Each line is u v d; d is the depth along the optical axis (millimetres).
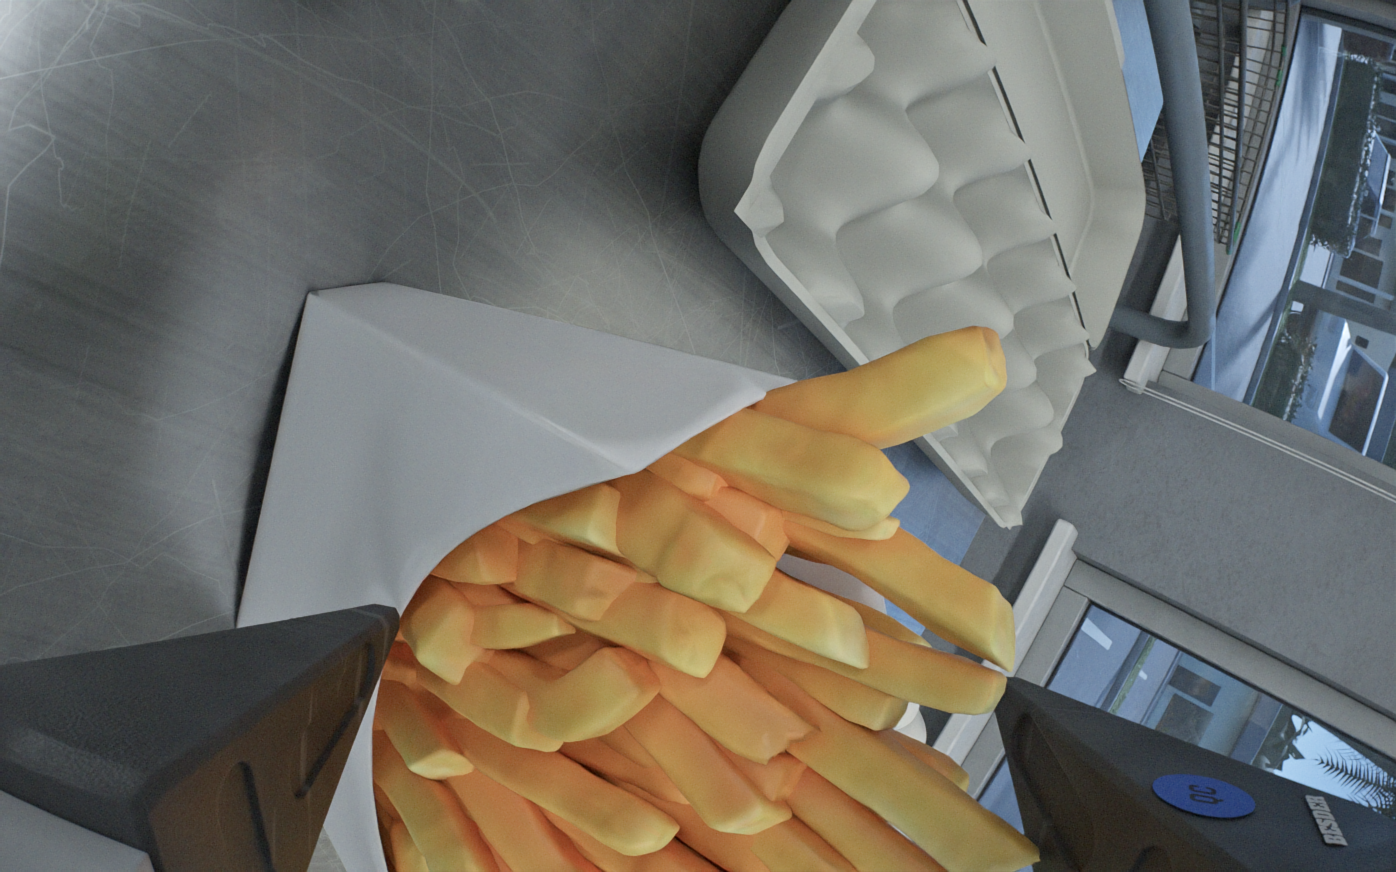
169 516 147
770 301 259
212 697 62
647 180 205
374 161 153
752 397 93
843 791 96
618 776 102
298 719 71
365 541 115
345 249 156
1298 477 986
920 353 81
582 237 198
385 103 149
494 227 180
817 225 226
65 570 133
